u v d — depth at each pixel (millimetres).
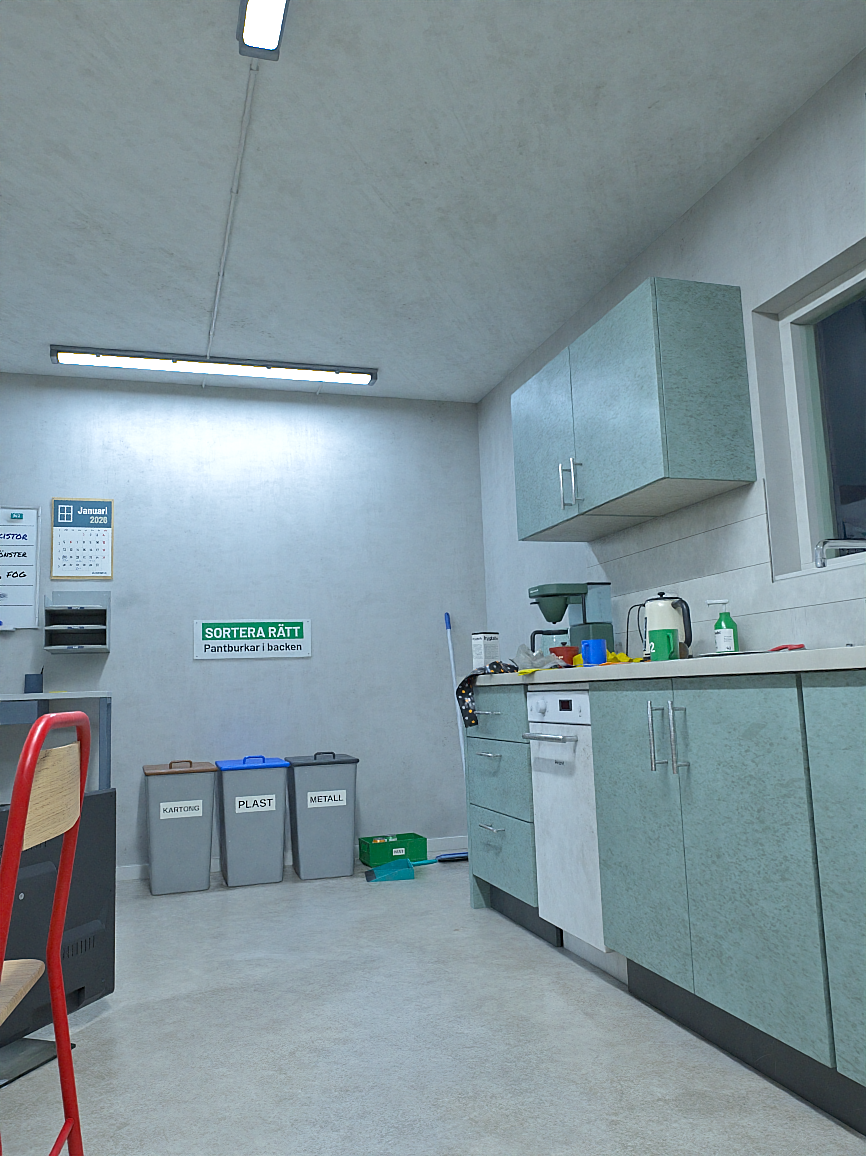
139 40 2243
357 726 4725
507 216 3147
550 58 2362
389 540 4919
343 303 3801
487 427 5030
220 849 4437
